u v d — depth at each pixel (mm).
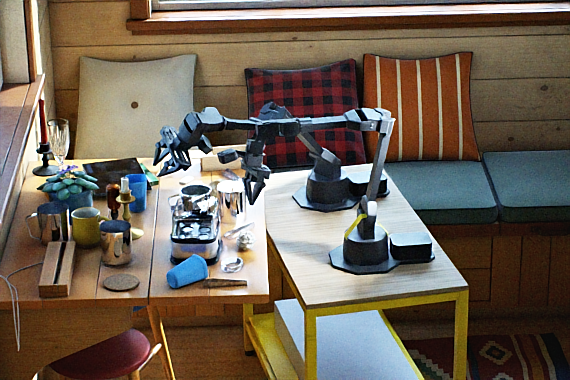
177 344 5661
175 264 4531
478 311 5787
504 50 5992
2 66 5279
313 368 4608
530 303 5712
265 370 5248
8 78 5296
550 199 5585
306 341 4571
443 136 5861
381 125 4565
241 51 5966
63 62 5964
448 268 4713
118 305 4367
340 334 5189
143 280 4450
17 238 4705
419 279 4652
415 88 5899
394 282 4638
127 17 5902
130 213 4850
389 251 4800
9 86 5277
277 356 5272
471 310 5785
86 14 5894
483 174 5801
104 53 5955
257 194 4580
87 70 5924
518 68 6021
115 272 4497
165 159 5102
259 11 5954
